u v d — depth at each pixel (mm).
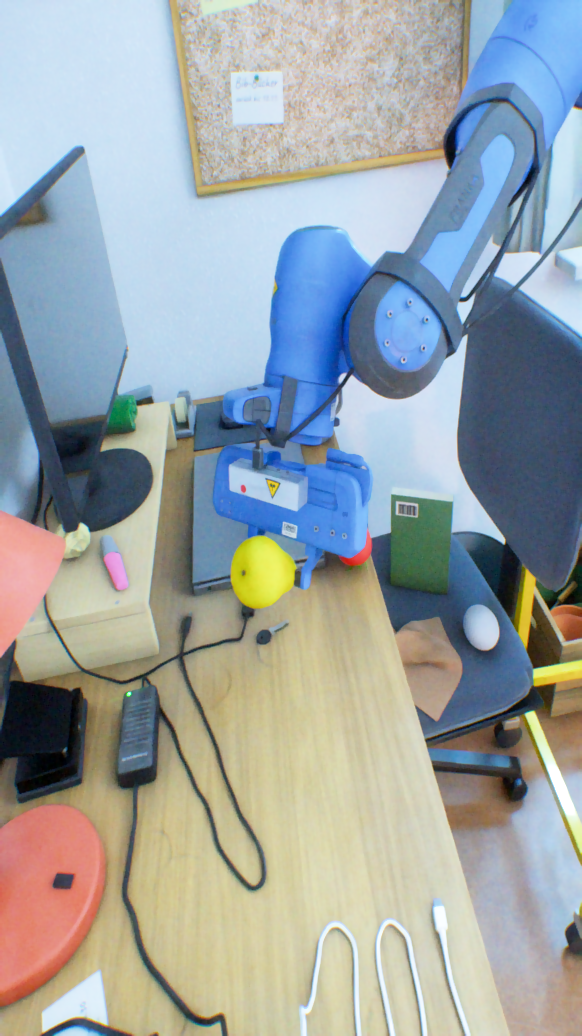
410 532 1214
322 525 667
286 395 634
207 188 1248
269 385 654
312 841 664
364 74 1199
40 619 827
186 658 870
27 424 1152
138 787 733
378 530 1736
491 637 1110
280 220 1314
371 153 1268
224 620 915
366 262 652
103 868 655
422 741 737
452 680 1105
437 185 1327
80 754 761
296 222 1321
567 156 1133
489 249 1409
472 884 1357
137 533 942
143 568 881
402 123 1250
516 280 1452
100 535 948
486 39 1211
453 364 1530
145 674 852
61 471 741
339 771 720
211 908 626
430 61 1205
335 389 666
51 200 811
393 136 1259
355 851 652
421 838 655
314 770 724
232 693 817
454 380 1551
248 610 909
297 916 612
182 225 1291
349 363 653
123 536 941
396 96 1225
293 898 625
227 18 1126
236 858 660
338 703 788
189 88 1166
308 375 638
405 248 1380
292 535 686
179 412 1304
